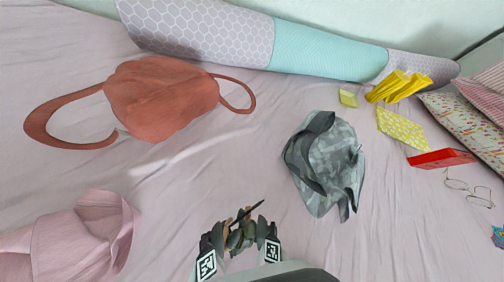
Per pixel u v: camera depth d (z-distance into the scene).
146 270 0.220
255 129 0.397
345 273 0.288
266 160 0.361
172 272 0.225
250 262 0.254
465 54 0.899
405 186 0.455
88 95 0.318
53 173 0.246
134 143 0.298
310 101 0.535
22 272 0.189
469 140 0.613
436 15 0.657
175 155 0.301
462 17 0.695
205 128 0.358
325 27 0.596
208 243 0.152
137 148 0.295
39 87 0.304
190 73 0.312
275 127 0.421
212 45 0.400
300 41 0.469
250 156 0.355
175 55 0.420
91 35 0.395
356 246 0.320
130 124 0.241
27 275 0.189
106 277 0.203
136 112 0.236
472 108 0.640
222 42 0.400
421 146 0.565
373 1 0.556
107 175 0.256
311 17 0.555
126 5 0.327
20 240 0.193
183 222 0.255
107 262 0.205
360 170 0.353
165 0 0.340
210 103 0.348
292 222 0.306
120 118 0.250
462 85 0.632
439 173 0.528
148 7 0.332
